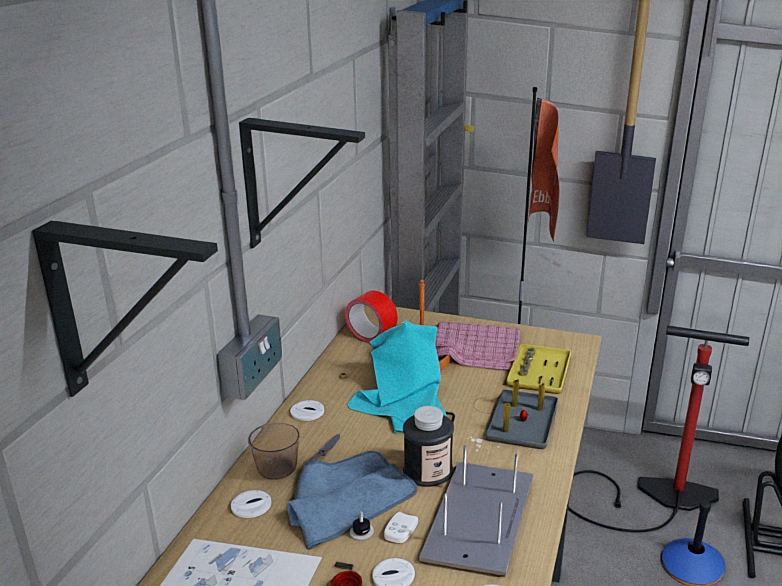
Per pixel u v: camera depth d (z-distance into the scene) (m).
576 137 2.532
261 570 1.287
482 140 2.579
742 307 2.753
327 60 1.669
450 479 1.514
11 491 0.960
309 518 1.367
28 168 0.913
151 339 1.195
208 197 1.292
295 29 1.509
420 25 1.899
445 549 1.343
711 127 2.500
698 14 2.294
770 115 2.459
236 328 1.445
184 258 0.918
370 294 1.893
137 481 1.209
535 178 2.438
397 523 1.383
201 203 1.274
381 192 2.115
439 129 2.152
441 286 2.425
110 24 1.013
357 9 1.788
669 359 2.881
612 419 2.980
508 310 2.838
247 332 1.441
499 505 1.326
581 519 2.577
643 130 2.492
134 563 1.233
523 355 1.914
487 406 1.727
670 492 2.704
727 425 2.969
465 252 2.763
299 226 1.647
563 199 2.628
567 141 2.542
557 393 1.789
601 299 2.769
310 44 1.584
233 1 1.285
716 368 2.871
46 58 0.917
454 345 1.874
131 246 0.921
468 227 2.719
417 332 1.722
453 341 1.888
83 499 1.091
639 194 2.516
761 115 2.463
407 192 2.091
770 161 2.521
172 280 1.225
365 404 1.696
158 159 1.152
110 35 1.016
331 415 1.656
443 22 1.984
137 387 1.177
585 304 2.785
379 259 2.178
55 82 0.935
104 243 0.924
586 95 2.469
